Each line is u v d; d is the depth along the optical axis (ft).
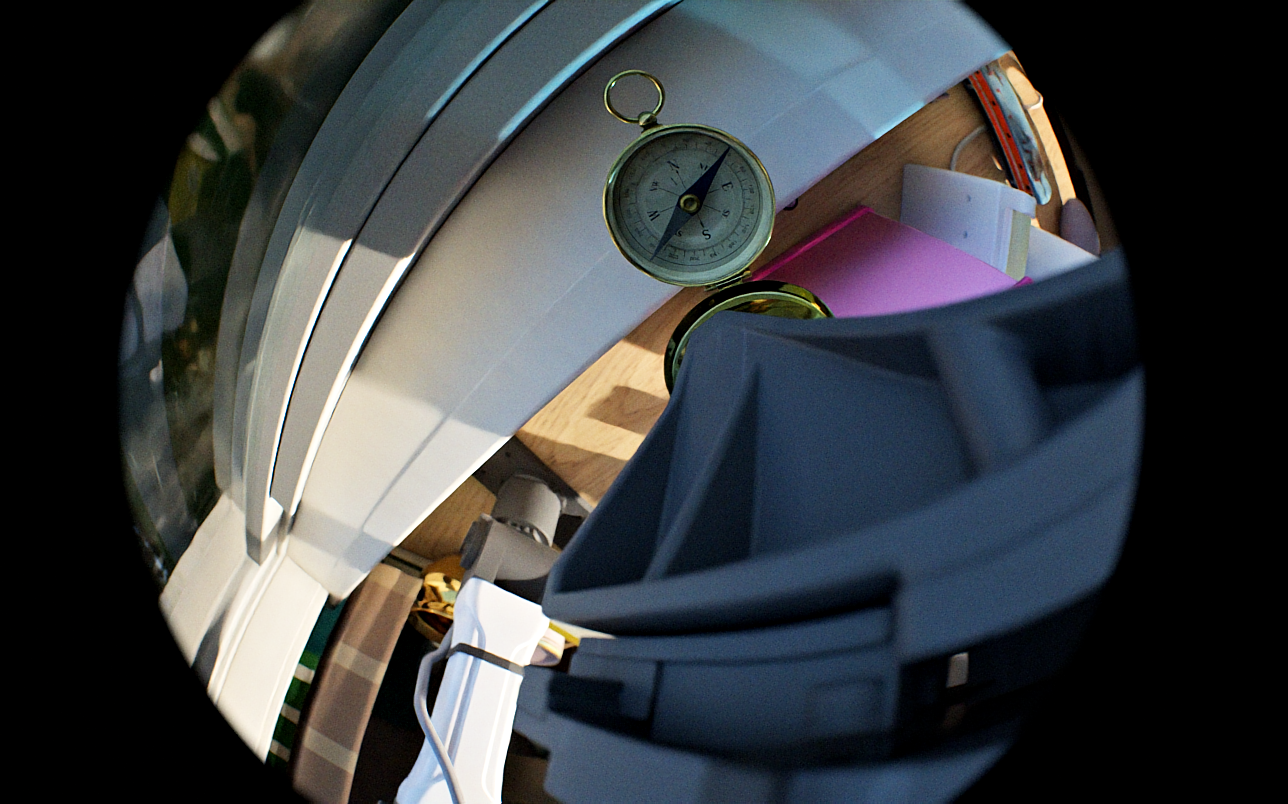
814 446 0.180
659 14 0.327
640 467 0.254
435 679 3.690
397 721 2.789
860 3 0.266
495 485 1.347
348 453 0.710
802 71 0.347
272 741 0.893
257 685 0.618
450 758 0.517
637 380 1.147
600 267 0.502
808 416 0.194
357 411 0.650
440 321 0.552
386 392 0.623
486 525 1.069
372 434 0.675
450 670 0.724
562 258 0.500
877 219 0.748
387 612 1.174
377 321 0.557
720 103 0.385
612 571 0.211
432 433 0.659
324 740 0.648
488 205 0.465
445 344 0.571
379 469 0.722
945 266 0.493
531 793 2.706
